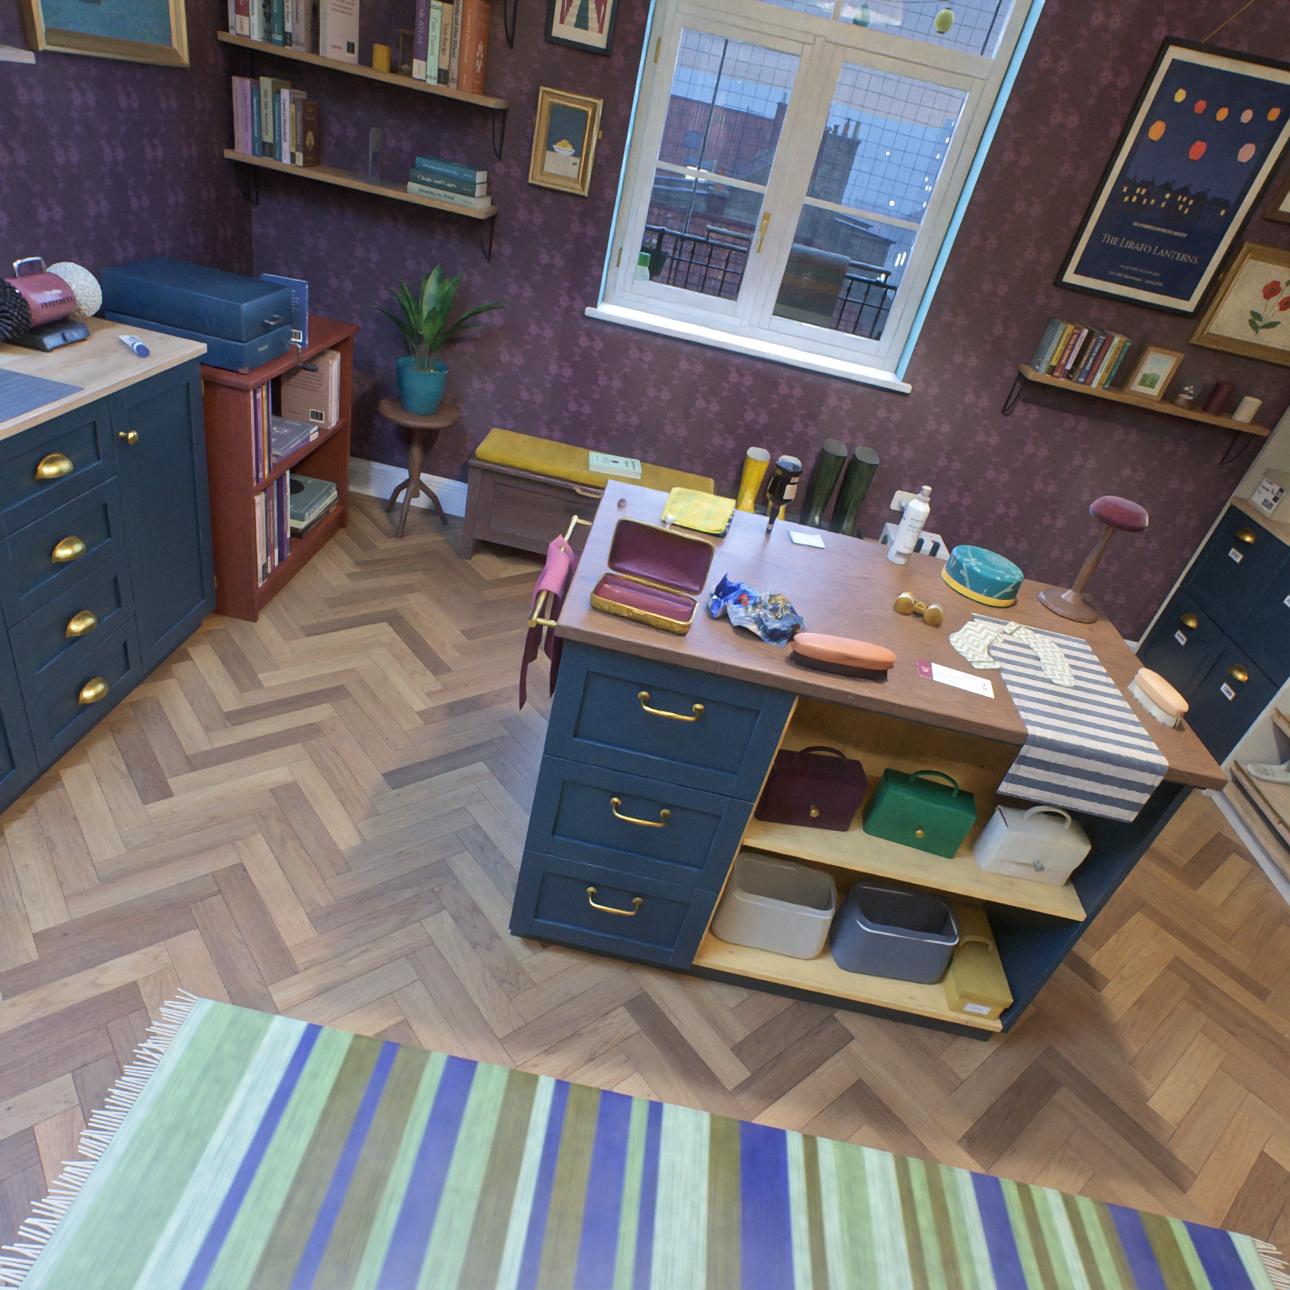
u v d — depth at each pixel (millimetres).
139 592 2248
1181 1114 1957
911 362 3233
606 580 1588
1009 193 2909
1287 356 3062
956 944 2005
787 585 1754
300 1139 1533
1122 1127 1898
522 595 3304
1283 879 2715
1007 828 1715
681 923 1850
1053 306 3078
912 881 1727
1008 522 3521
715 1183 1615
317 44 2830
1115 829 1699
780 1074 1837
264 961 1813
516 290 3254
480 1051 1745
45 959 1719
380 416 3579
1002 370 3212
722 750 1589
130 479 2095
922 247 3169
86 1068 1564
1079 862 1735
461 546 3419
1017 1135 1833
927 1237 1611
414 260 3236
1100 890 1701
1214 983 2325
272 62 2946
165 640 2436
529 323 3313
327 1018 1736
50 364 1937
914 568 1966
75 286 2071
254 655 2665
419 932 1952
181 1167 1459
